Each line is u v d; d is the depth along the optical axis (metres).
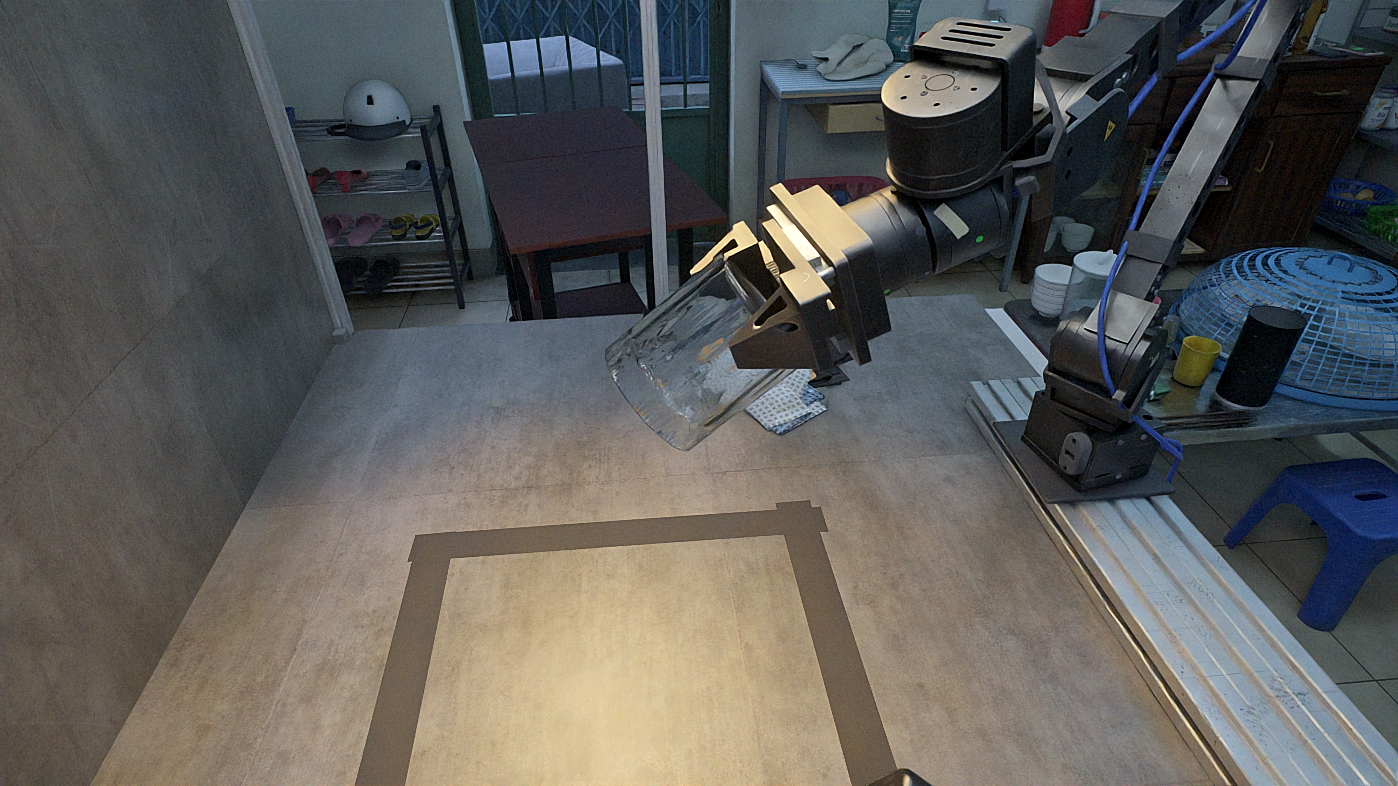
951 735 0.654
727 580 0.795
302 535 0.857
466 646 0.734
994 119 0.387
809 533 0.847
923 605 0.766
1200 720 0.627
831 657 0.718
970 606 0.764
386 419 1.031
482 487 0.917
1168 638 0.691
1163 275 0.752
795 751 0.644
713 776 0.628
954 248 0.432
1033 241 3.071
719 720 0.668
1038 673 0.702
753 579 0.795
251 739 0.662
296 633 0.750
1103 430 0.806
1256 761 0.593
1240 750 0.599
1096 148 0.451
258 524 0.873
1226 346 1.821
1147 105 2.806
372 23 2.784
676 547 0.833
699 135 3.316
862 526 0.855
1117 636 0.729
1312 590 1.795
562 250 2.530
